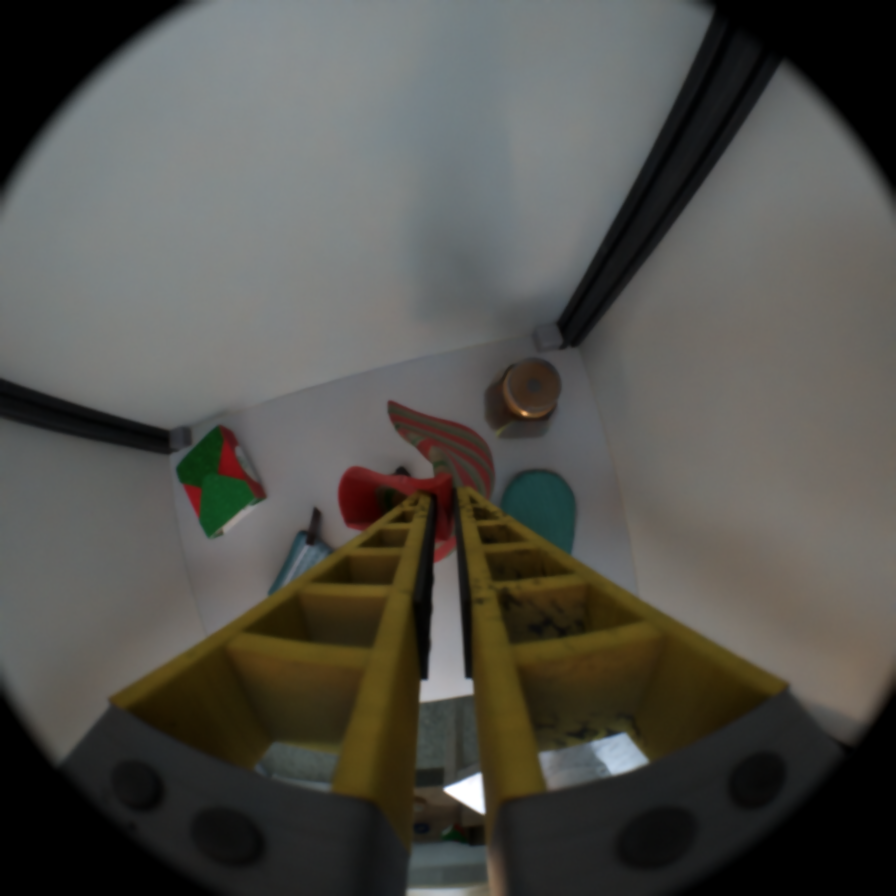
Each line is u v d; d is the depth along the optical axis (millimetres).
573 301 485
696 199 210
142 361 324
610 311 456
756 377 221
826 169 59
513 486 542
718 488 305
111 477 412
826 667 111
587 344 566
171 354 343
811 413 162
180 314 283
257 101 111
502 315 513
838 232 80
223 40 54
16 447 196
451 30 93
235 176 164
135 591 396
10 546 152
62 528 271
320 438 593
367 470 154
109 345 260
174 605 485
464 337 565
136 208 138
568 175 239
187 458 542
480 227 303
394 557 53
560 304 509
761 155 110
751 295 197
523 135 191
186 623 498
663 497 428
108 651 275
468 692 525
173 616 470
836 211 72
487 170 227
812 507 168
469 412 593
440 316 475
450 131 181
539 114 169
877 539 89
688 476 362
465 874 682
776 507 215
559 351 605
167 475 580
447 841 977
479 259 359
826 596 138
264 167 168
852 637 92
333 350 492
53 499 264
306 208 224
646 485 473
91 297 183
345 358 531
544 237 333
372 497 193
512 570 53
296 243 260
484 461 284
